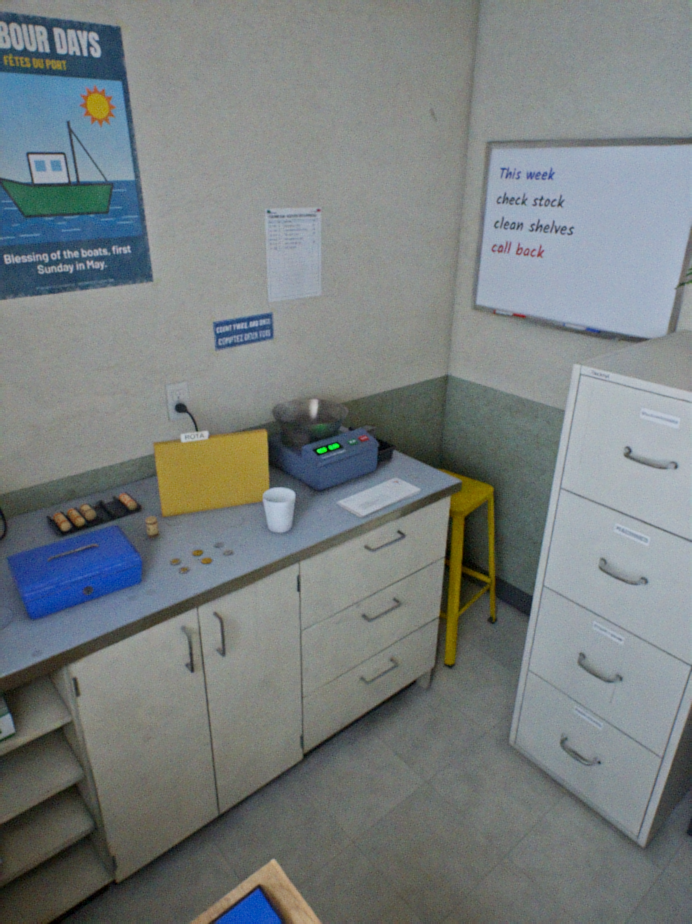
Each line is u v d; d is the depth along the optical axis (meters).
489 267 2.410
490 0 2.140
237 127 1.761
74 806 1.564
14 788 1.407
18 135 1.435
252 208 1.872
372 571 1.845
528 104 2.133
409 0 1.986
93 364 1.719
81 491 1.817
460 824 1.851
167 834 1.646
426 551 1.994
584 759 1.876
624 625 1.649
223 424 2.059
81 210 1.572
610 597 1.659
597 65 1.931
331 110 1.935
